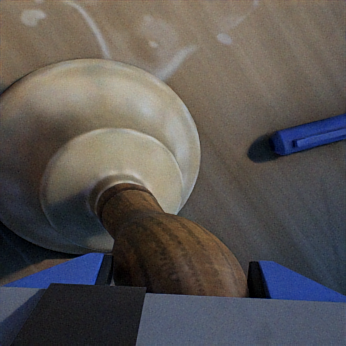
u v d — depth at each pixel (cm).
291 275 14.7
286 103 29.2
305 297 13.4
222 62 28.1
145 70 27.5
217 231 29.9
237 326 9.9
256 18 28.0
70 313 9.6
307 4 28.3
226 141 29.0
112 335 8.9
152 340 9.5
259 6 27.9
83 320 9.4
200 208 29.5
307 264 31.3
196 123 28.5
